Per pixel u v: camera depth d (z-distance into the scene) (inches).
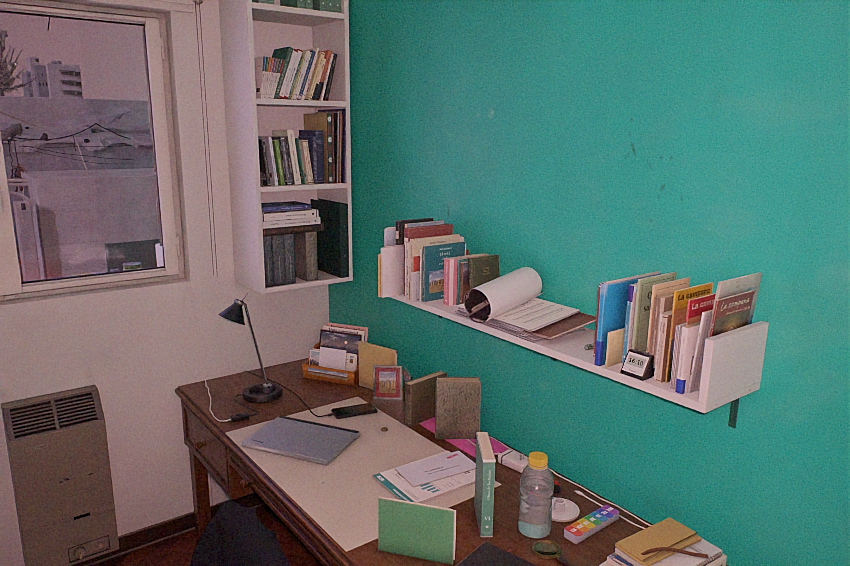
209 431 94.59
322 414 95.12
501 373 87.51
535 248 79.51
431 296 85.45
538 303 76.91
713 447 64.05
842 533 55.55
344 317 120.11
